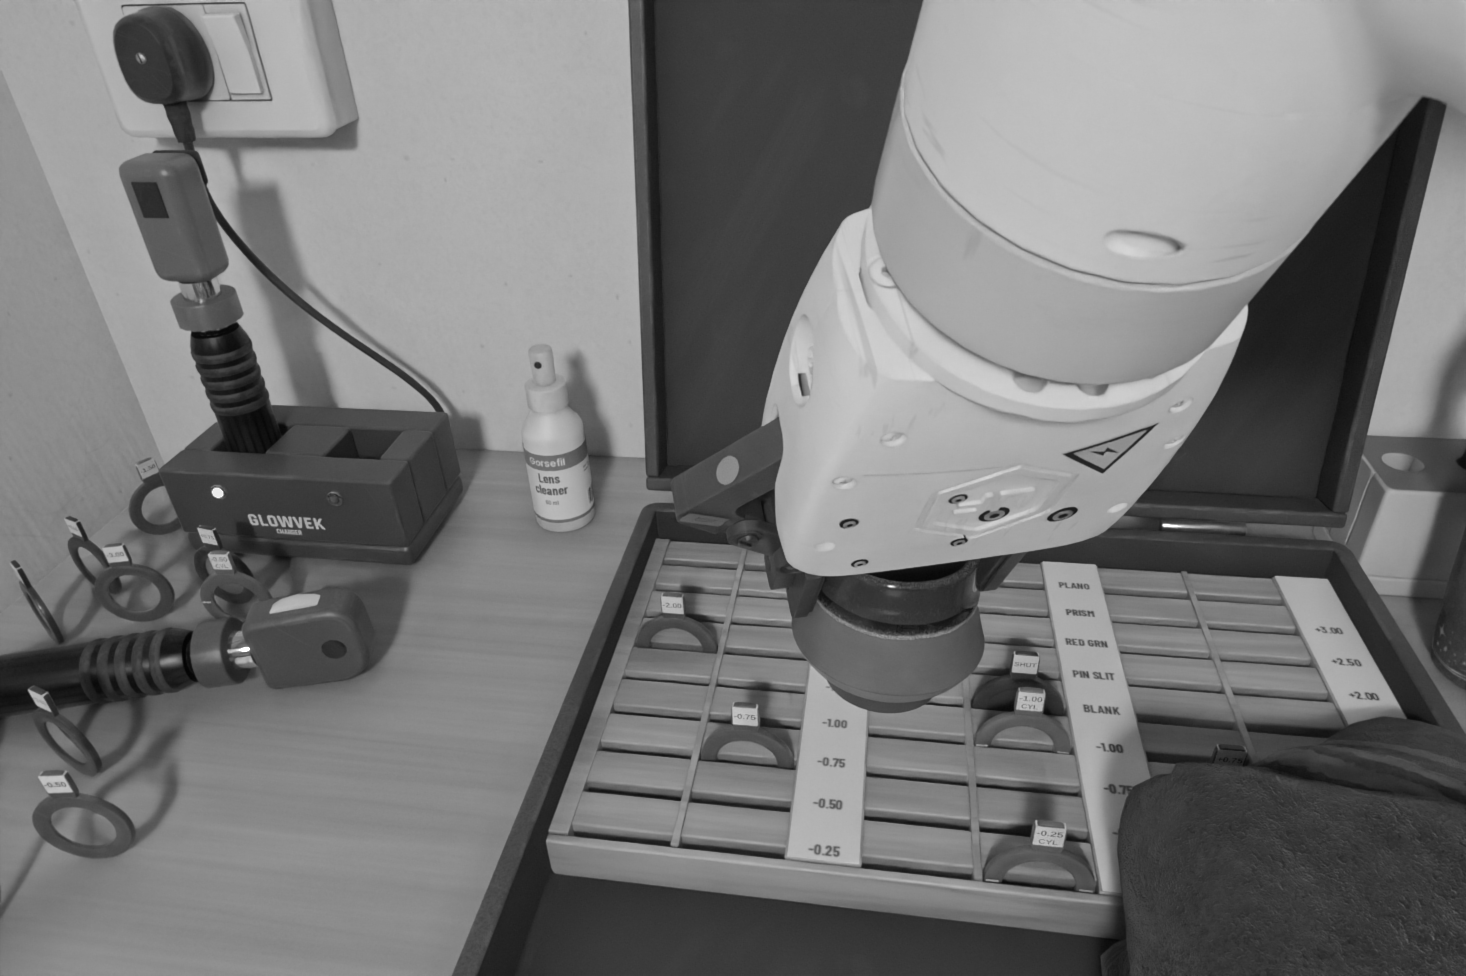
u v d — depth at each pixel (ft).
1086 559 1.627
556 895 1.210
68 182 2.016
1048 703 1.340
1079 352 0.559
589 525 1.940
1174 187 0.445
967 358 0.626
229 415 1.794
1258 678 1.387
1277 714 1.329
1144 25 0.388
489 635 1.673
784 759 1.280
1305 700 1.371
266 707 1.548
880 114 1.510
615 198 1.855
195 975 1.174
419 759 1.446
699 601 1.576
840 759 1.285
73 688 1.495
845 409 0.677
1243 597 1.539
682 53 1.524
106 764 1.461
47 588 1.831
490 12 1.708
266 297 2.093
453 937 1.204
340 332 1.944
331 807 1.378
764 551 0.994
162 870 1.301
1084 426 0.708
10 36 1.866
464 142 1.841
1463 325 1.742
